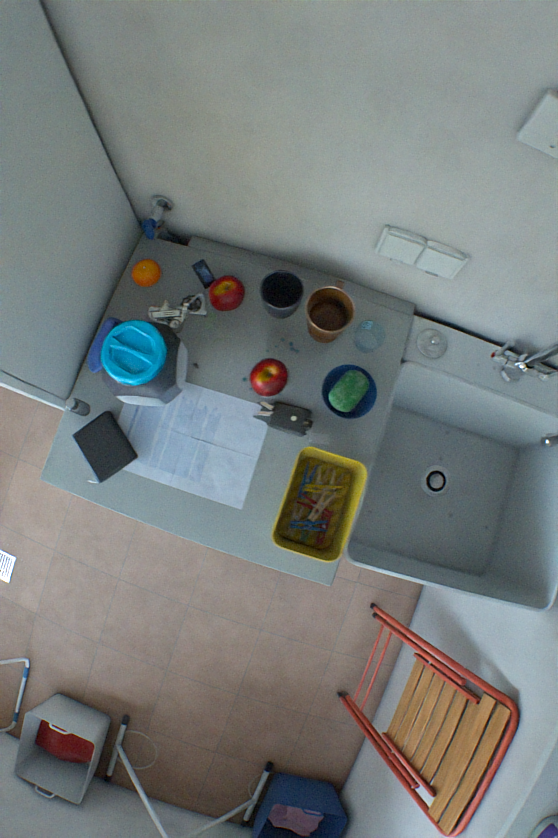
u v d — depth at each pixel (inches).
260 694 62.20
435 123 18.53
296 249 35.11
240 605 64.82
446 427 48.49
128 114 24.00
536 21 11.32
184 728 60.71
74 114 22.73
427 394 42.33
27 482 67.24
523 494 44.23
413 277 33.22
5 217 21.12
